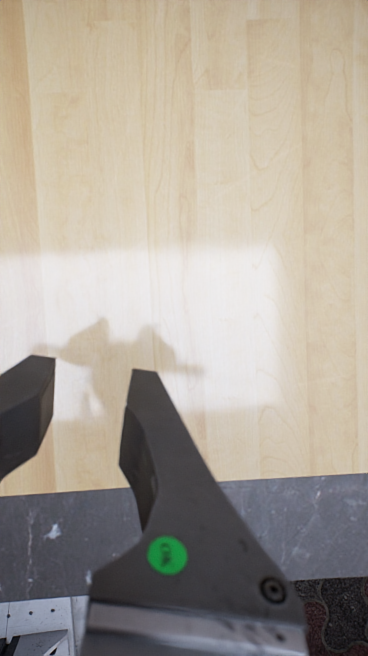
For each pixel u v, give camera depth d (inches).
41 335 10.22
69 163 9.98
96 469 10.50
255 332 10.43
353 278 10.43
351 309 10.48
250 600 3.41
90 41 9.81
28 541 10.64
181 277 10.26
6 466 5.28
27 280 10.12
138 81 9.91
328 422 10.65
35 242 10.07
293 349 10.49
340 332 10.51
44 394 5.53
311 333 10.48
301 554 10.95
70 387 10.34
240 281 10.33
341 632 45.57
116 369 10.35
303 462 10.70
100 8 9.77
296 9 9.95
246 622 3.29
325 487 10.86
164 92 9.95
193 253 10.23
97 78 9.87
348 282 10.43
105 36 9.82
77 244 10.11
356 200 10.31
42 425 5.69
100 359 10.32
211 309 10.34
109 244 10.14
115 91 9.91
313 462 10.71
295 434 10.64
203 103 10.01
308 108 10.11
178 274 10.25
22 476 10.44
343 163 10.23
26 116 9.87
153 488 4.46
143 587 3.38
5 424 4.98
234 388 10.50
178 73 9.94
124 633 3.15
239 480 10.75
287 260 10.34
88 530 10.68
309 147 10.17
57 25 9.76
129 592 3.34
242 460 10.63
